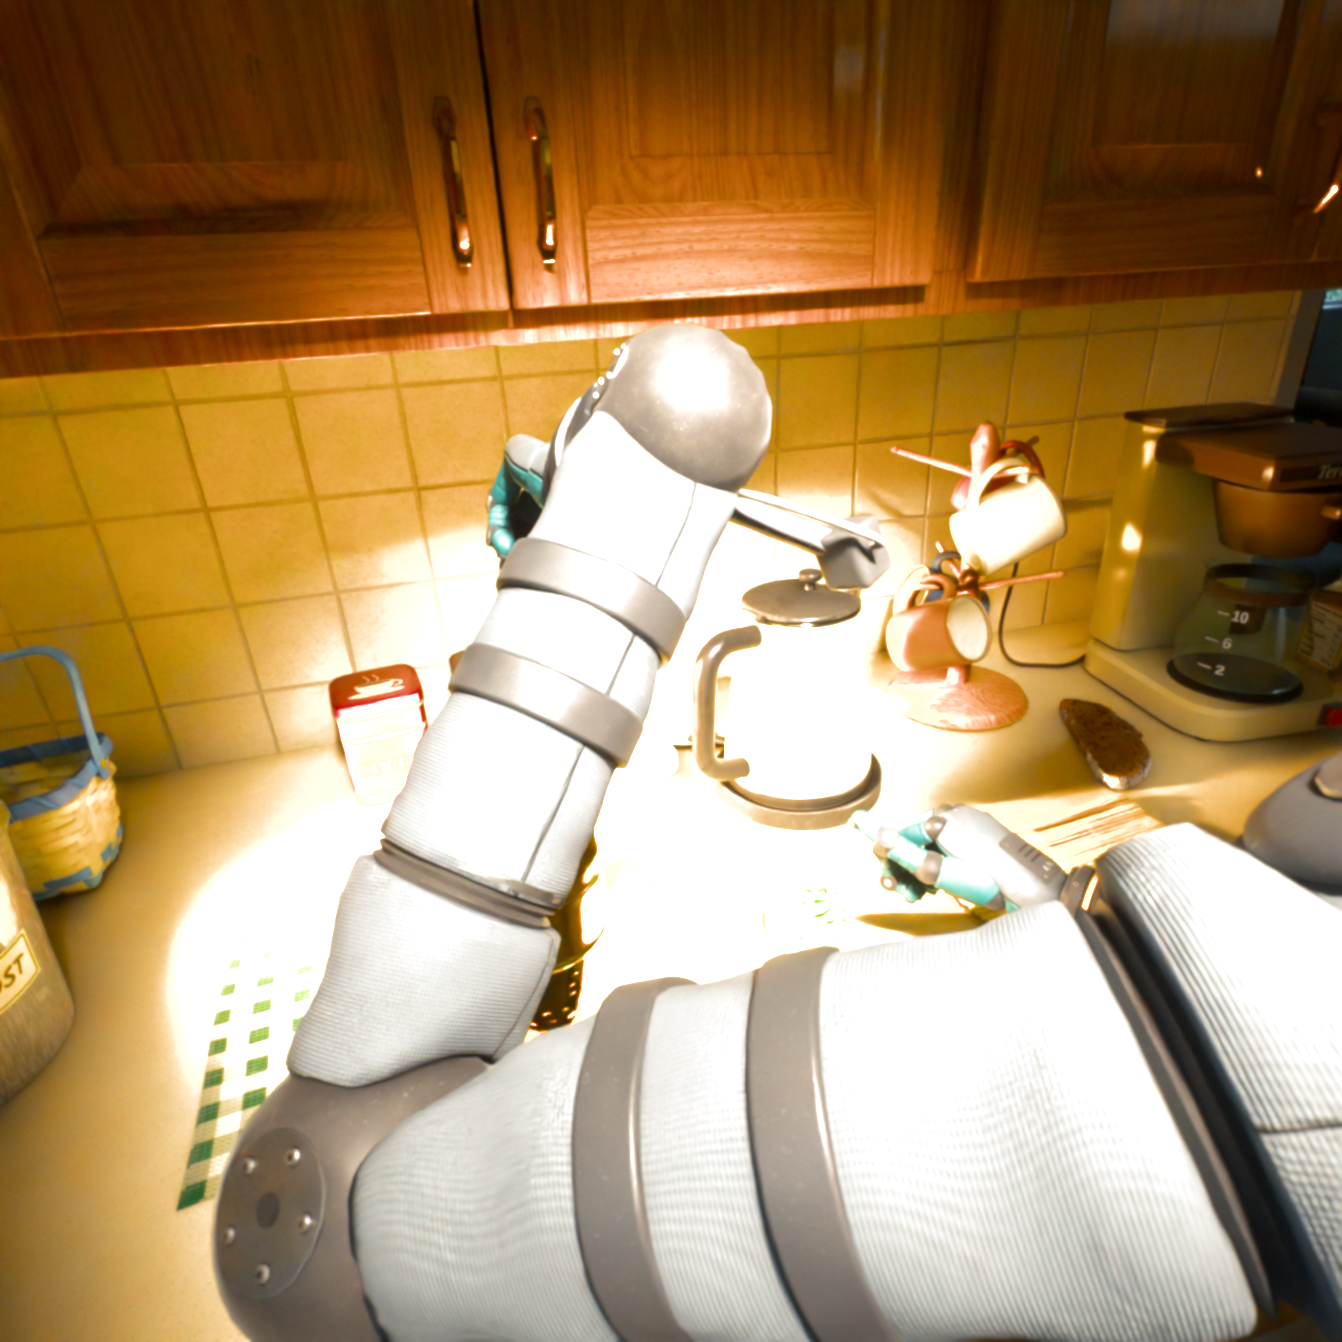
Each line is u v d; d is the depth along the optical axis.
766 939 0.693
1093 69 0.653
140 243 0.534
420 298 0.589
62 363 0.565
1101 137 0.674
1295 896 0.132
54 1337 0.448
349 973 0.216
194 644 0.945
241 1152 0.205
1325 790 0.154
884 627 1.192
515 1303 0.169
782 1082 0.157
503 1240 0.170
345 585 0.964
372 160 0.554
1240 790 0.851
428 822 0.229
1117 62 0.653
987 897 0.555
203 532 0.900
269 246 0.553
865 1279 0.144
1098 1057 0.137
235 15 0.502
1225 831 0.792
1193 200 0.716
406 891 0.222
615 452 0.259
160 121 0.513
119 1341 0.445
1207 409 0.980
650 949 0.689
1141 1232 0.129
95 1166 0.538
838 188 0.642
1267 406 0.977
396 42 0.527
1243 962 0.129
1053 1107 0.137
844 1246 0.144
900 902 0.725
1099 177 0.693
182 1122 0.564
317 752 1.022
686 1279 0.155
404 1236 0.177
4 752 0.827
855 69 0.610
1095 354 1.104
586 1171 0.165
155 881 0.805
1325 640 1.072
